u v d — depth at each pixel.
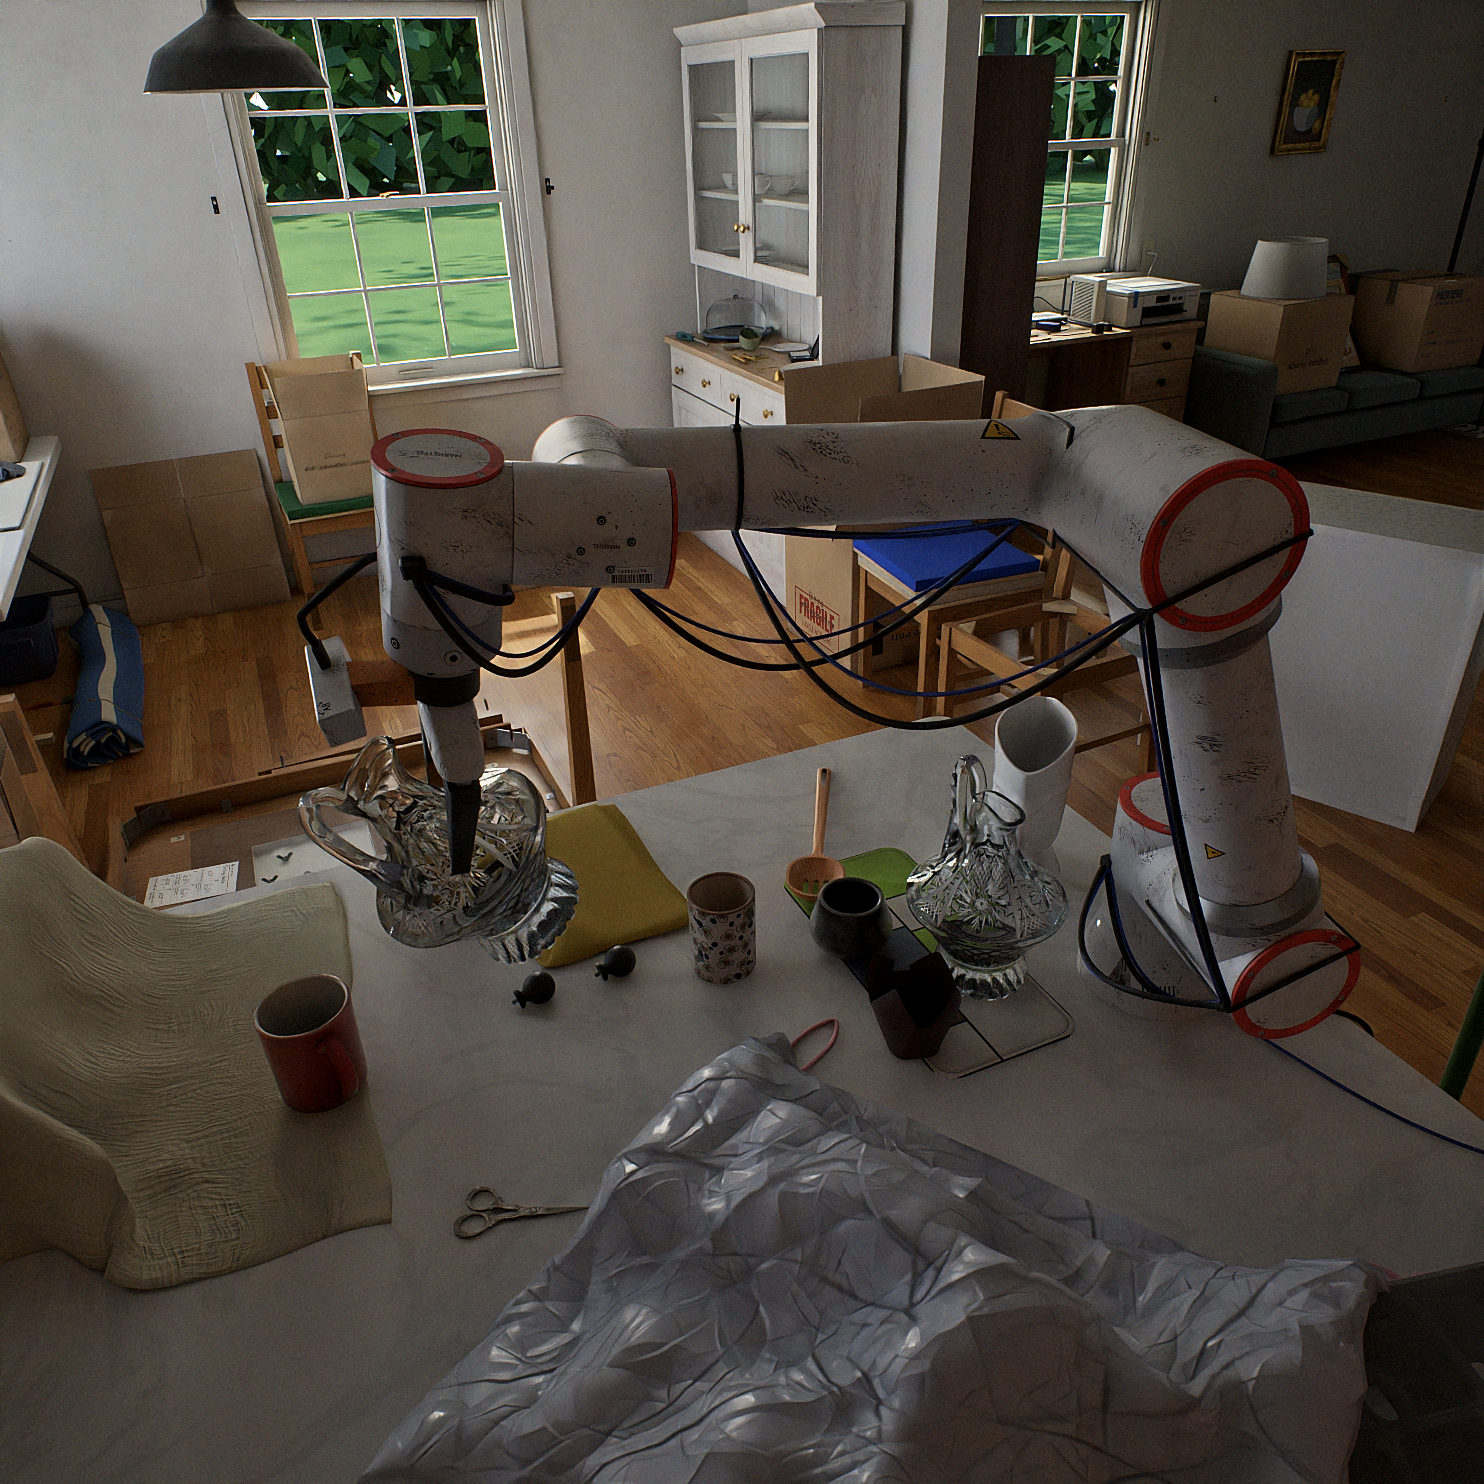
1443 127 6.189
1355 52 5.747
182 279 4.124
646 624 4.317
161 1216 0.963
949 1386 0.687
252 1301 0.893
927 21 3.484
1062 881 1.338
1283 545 0.737
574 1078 1.088
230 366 4.310
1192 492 0.707
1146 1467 0.699
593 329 4.803
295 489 4.262
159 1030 1.153
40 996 1.061
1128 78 5.396
